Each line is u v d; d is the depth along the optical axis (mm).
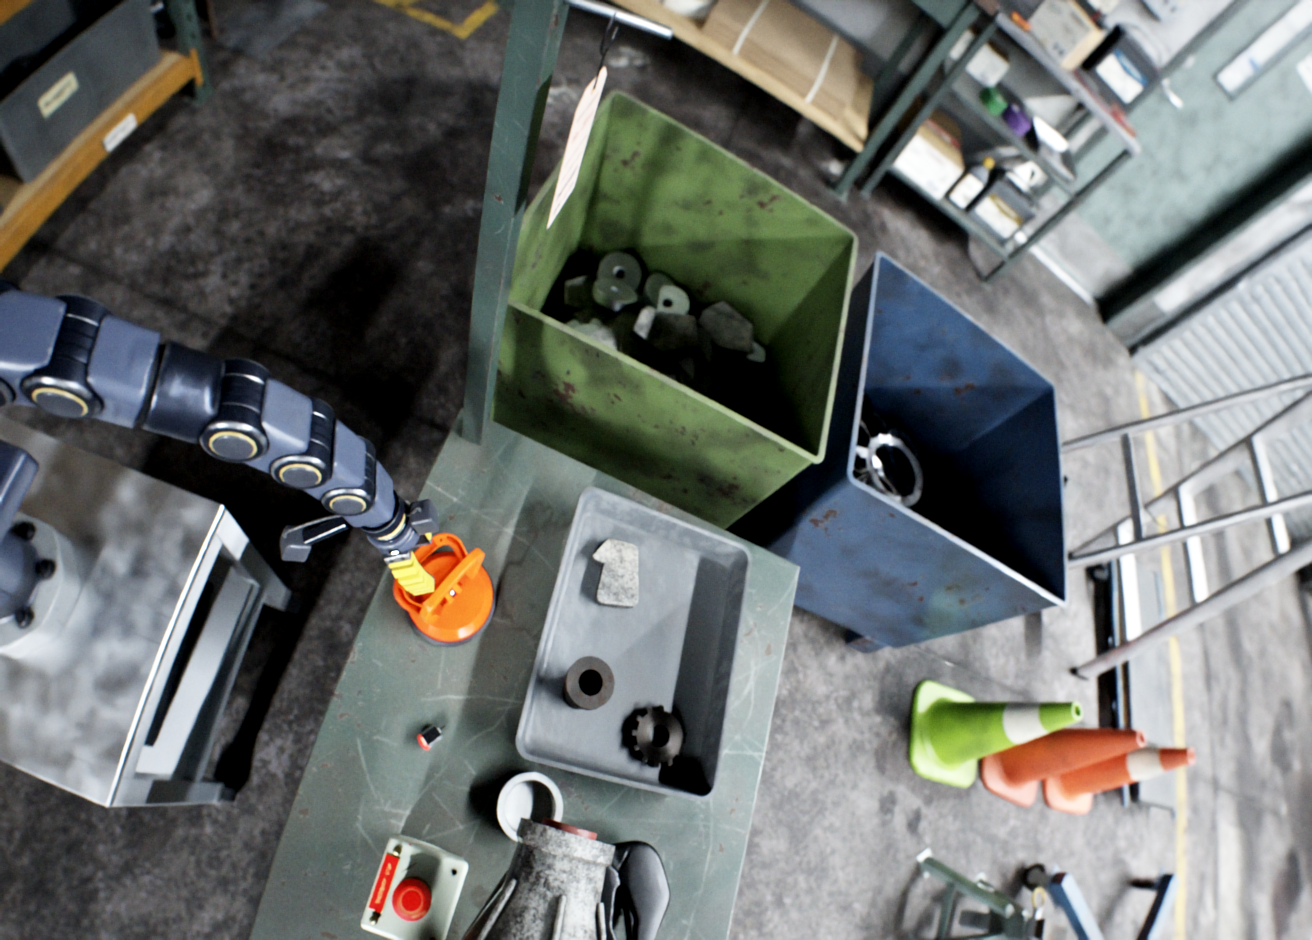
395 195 1420
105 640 570
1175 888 1742
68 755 516
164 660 615
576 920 476
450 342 1379
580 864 494
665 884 709
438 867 579
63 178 903
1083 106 2190
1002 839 1681
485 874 661
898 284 1250
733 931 1270
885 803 1539
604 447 1067
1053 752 1583
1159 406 3158
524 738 722
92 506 596
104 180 1059
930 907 1506
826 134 2398
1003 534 1364
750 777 846
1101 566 2242
